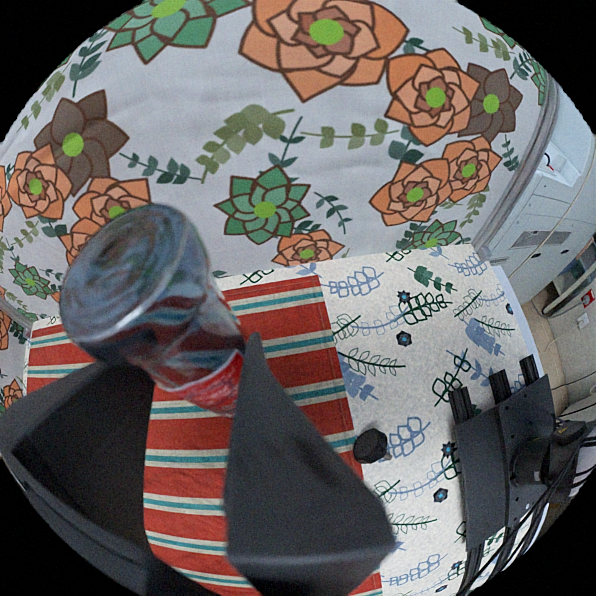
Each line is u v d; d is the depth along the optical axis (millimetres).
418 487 219
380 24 95
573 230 502
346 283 344
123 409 64
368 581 155
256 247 312
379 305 328
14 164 87
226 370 75
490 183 253
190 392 70
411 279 345
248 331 315
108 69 83
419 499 211
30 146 90
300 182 236
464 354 291
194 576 154
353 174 236
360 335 310
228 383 80
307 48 118
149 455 239
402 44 110
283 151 202
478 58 101
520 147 192
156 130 152
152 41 80
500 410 219
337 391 279
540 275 811
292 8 83
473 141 197
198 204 234
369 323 317
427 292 335
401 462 236
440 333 306
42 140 97
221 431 259
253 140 186
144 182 193
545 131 140
